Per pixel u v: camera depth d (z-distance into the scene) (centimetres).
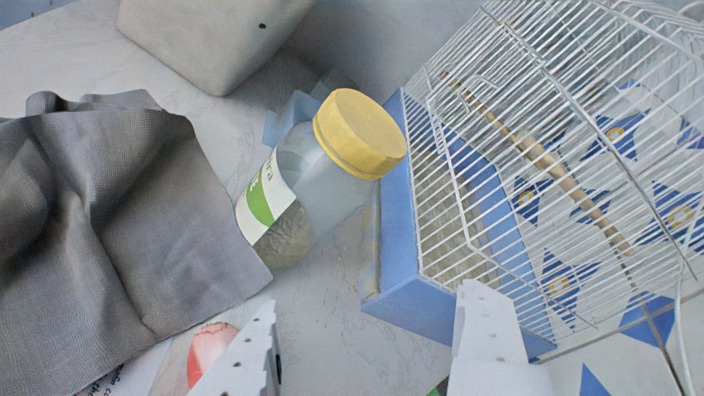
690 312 24.3
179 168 24.1
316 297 25.5
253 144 31.0
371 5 42.8
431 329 29.0
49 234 15.6
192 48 27.6
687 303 24.9
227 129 29.9
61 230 16.1
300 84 43.0
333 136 17.3
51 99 18.2
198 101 29.6
